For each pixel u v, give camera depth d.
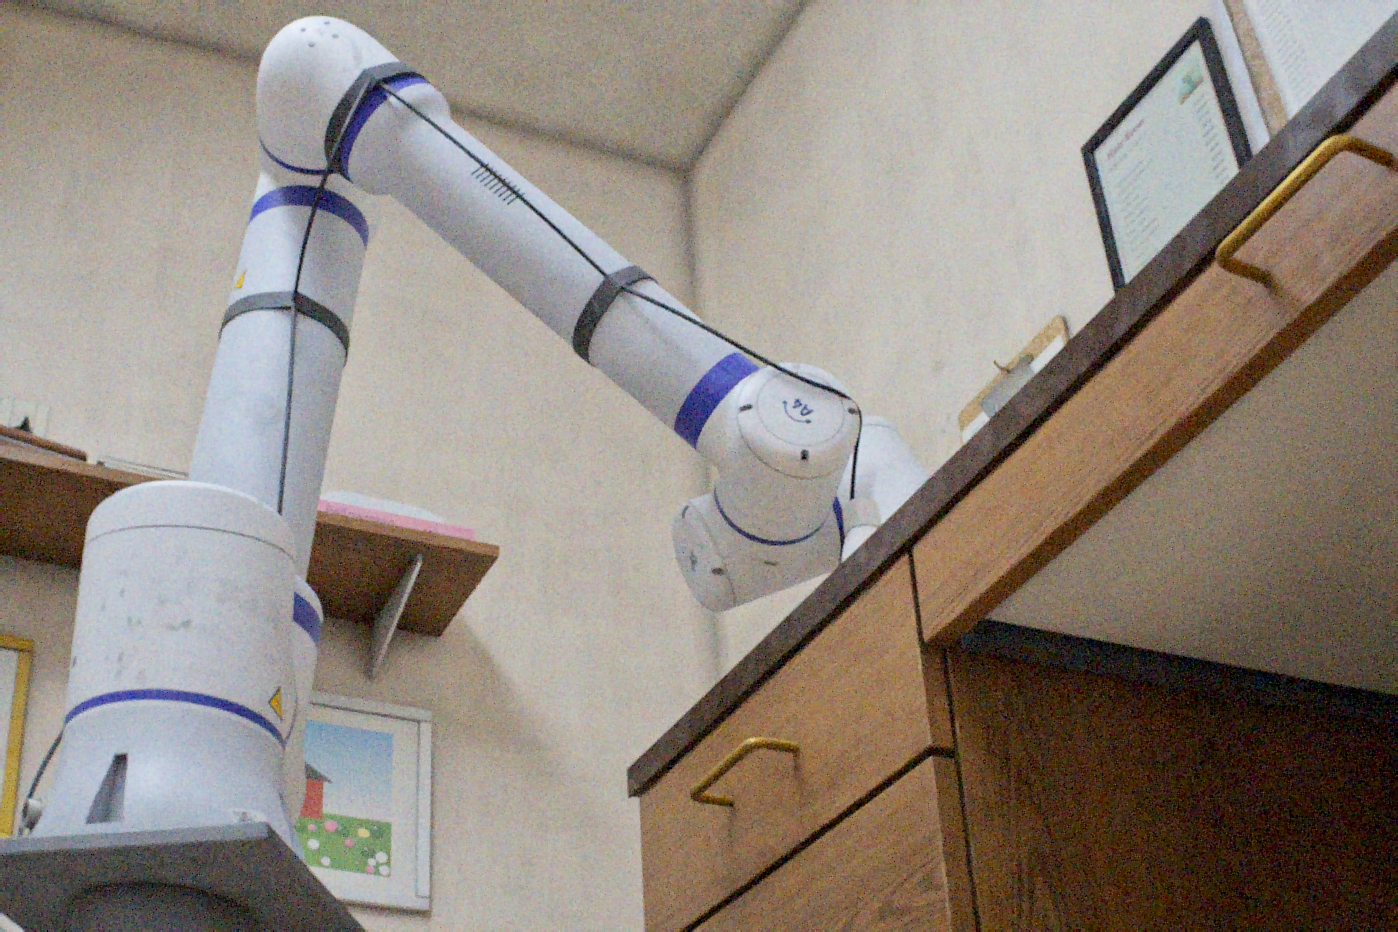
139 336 2.653
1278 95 1.824
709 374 1.513
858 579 1.199
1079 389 1.018
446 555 2.434
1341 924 1.158
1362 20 1.714
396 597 2.486
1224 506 1.025
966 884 1.046
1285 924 1.136
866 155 2.693
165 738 1.178
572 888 2.509
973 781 1.084
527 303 1.584
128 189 2.778
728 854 1.297
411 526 2.479
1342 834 1.201
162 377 2.635
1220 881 1.130
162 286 2.716
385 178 1.627
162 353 2.656
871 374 2.550
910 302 2.488
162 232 2.766
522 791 2.554
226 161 2.891
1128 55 2.111
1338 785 1.224
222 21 2.947
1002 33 2.393
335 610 2.543
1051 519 1.019
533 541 2.780
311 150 1.681
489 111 3.173
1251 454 0.980
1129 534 1.045
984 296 2.315
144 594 1.236
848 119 2.772
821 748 1.206
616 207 3.219
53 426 2.513
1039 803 1.098
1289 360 0.908
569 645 2.713
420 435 2.788
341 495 2.535
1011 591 1.068
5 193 2.670
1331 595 1.124
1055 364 1.038
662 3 2.983
